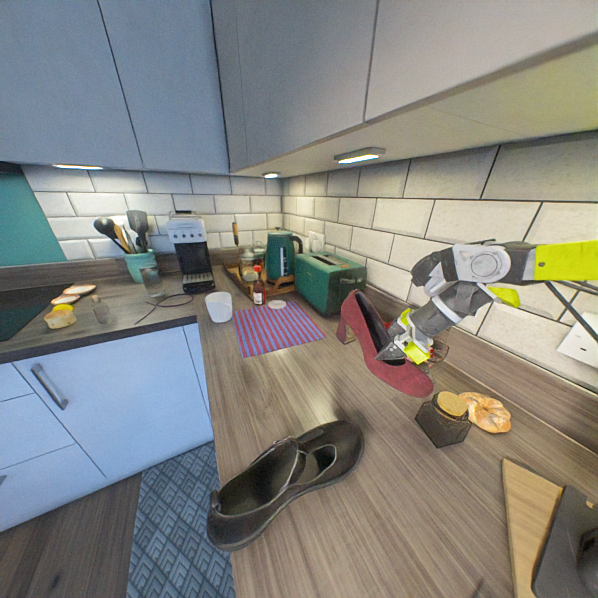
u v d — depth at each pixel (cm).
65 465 83.7
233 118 67.3
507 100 22.7
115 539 88.7
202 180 112.7
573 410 39.1
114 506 98.0
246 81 51.8
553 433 41.2
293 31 31.8
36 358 65.0
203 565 82.5
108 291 96.9
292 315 79.8
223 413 43.9
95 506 97.9
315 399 47.3
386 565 26.1
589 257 20.5
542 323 41.3
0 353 59.1
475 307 33.0
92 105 62.5
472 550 27.3
